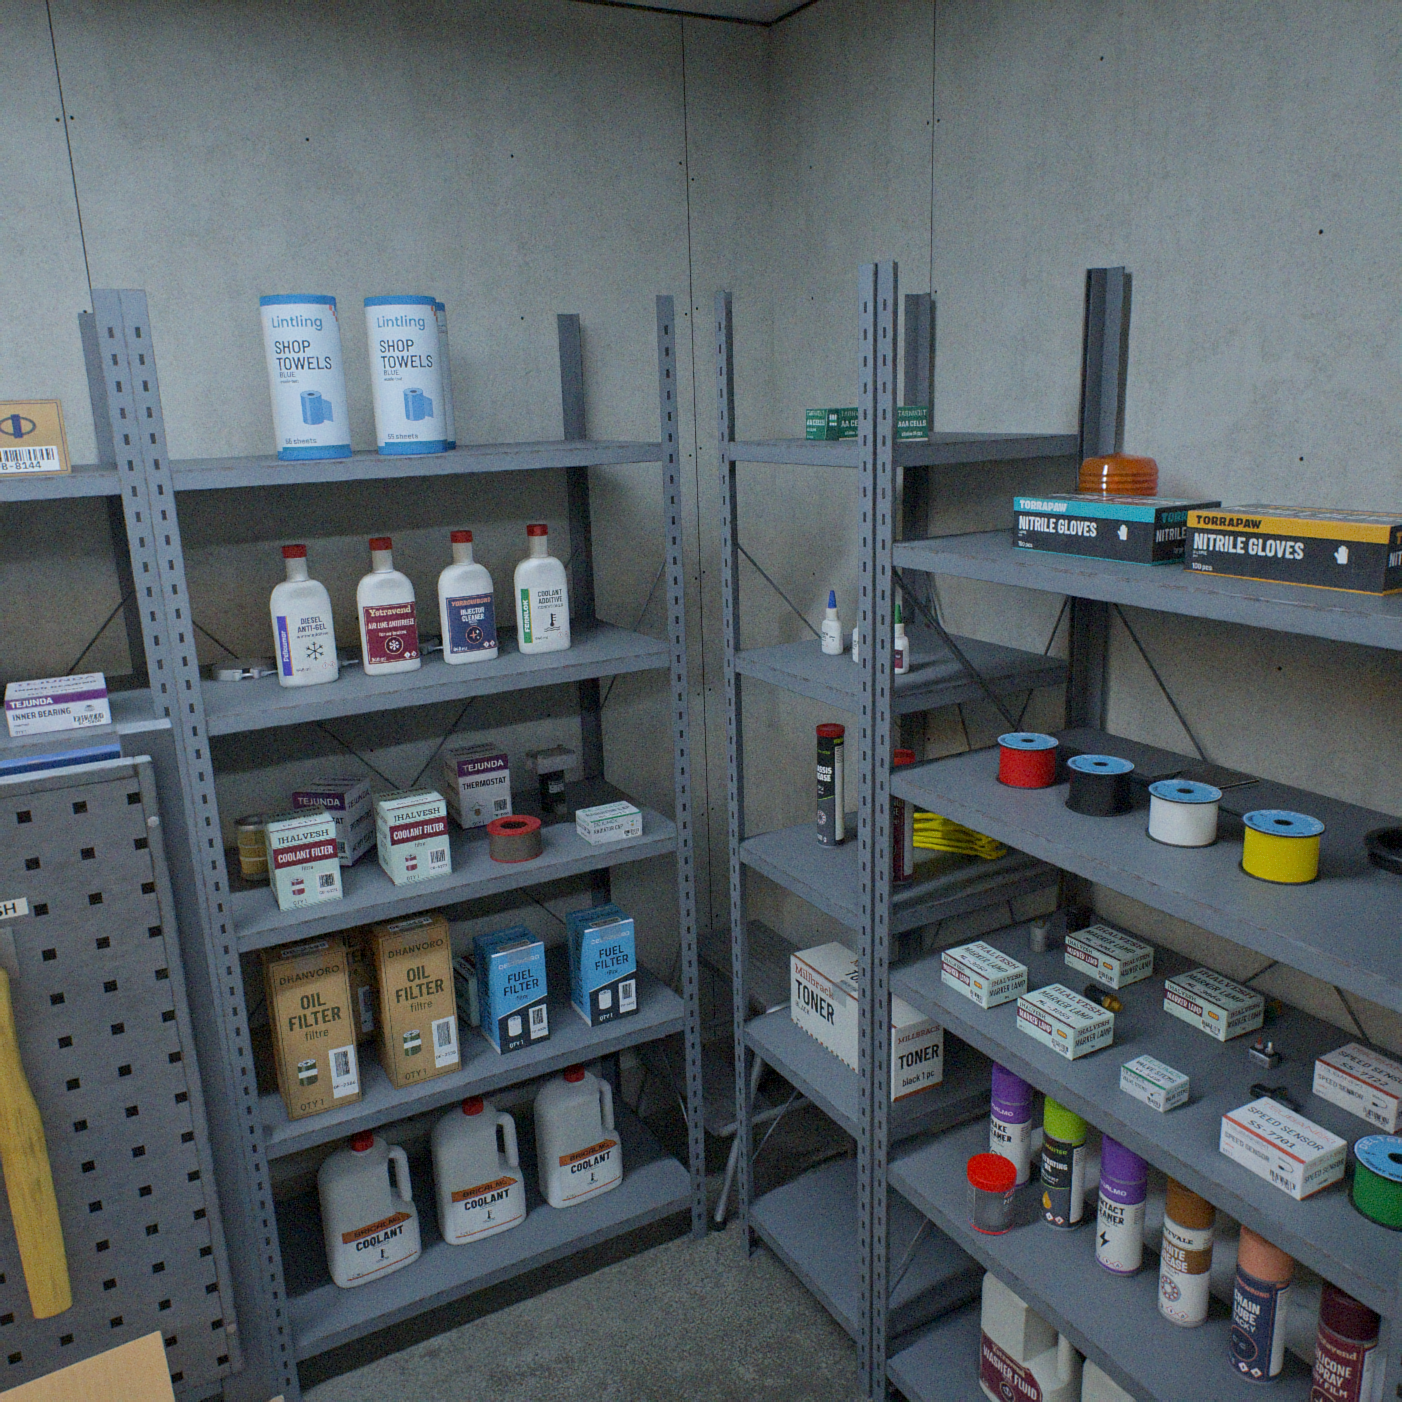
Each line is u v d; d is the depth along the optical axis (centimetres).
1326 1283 144.7
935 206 225.8
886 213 238.4
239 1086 204.2
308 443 197.9
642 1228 265.9
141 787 93.5
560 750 253.8
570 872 227.8
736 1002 242.3
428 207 236.2
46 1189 91.1
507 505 256.5
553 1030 243.8
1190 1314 165.2
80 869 92.5
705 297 269.3
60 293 209.0
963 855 223.0
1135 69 182.9
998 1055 172.3
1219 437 179.5
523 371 252.3
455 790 245.4
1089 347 191.8
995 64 207.5
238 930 201.4
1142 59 181.5
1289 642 174.4
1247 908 134.5
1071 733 203.9
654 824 244.7
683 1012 249.2
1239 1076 161.8
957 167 219.2
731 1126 260.9
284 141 221.4
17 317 206.6
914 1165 202.3
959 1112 215.8
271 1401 111.6
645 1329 237.1
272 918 205.7
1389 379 156.1
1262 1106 146.6
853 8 238.0
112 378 173.6
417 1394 223.3
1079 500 157.7
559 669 218.1
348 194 228.6
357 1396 223.4
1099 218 192.9
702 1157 257.5
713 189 265.0
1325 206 160.1
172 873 97.9
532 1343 234.5
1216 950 194.1
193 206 216.3
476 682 210.7
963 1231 186.2
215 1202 103.2
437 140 234.5
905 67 227.4
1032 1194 194.1
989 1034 174.4
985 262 216.6
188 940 99.6
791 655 220.5
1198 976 179.0
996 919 240.9
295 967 210.1
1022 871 214.8
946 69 218.0
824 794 226.5
